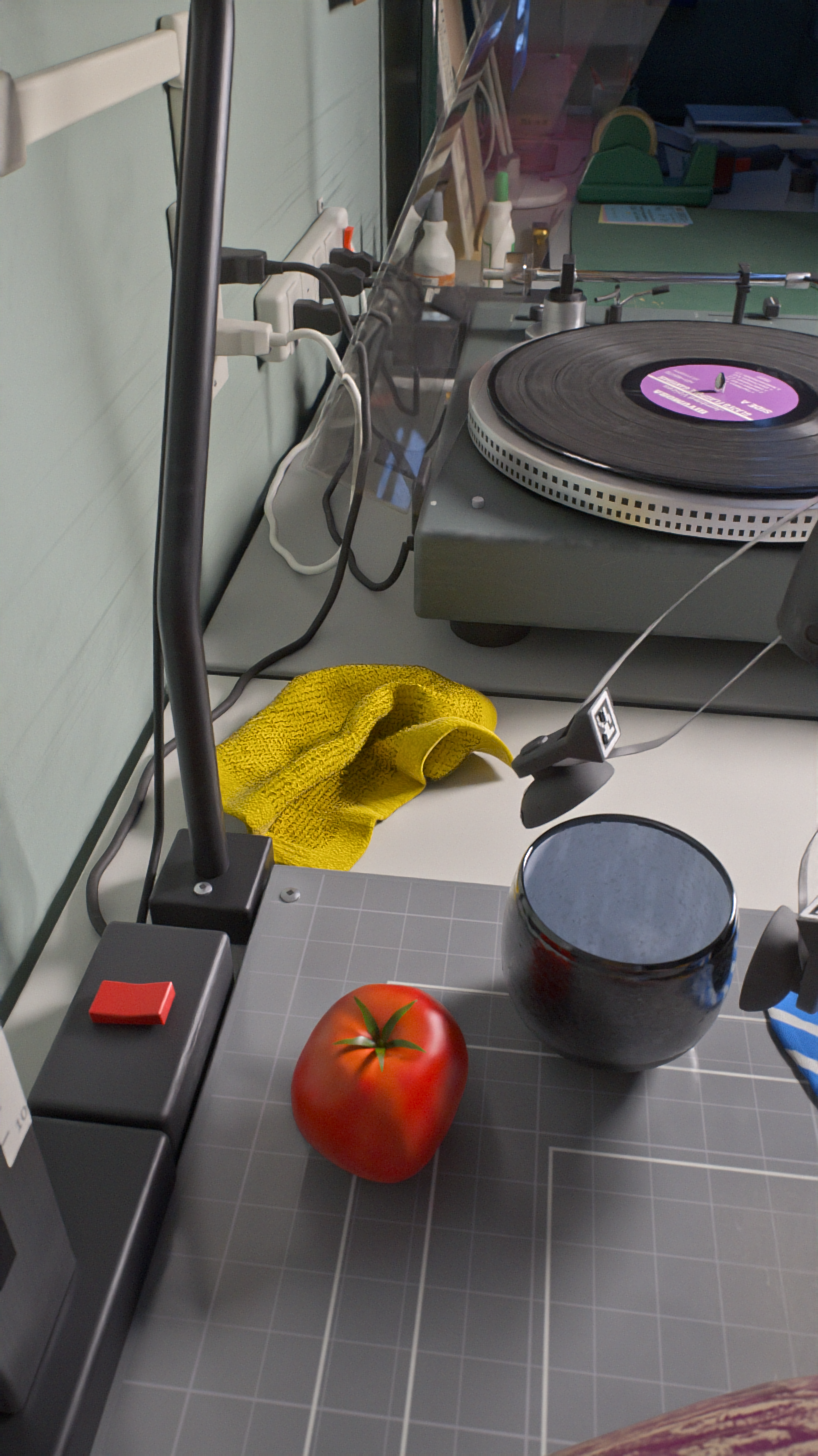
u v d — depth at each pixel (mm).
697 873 429
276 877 510
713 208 1658
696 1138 404
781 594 632
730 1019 447
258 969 466
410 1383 337
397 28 1386
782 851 555
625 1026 384
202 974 438
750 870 544
